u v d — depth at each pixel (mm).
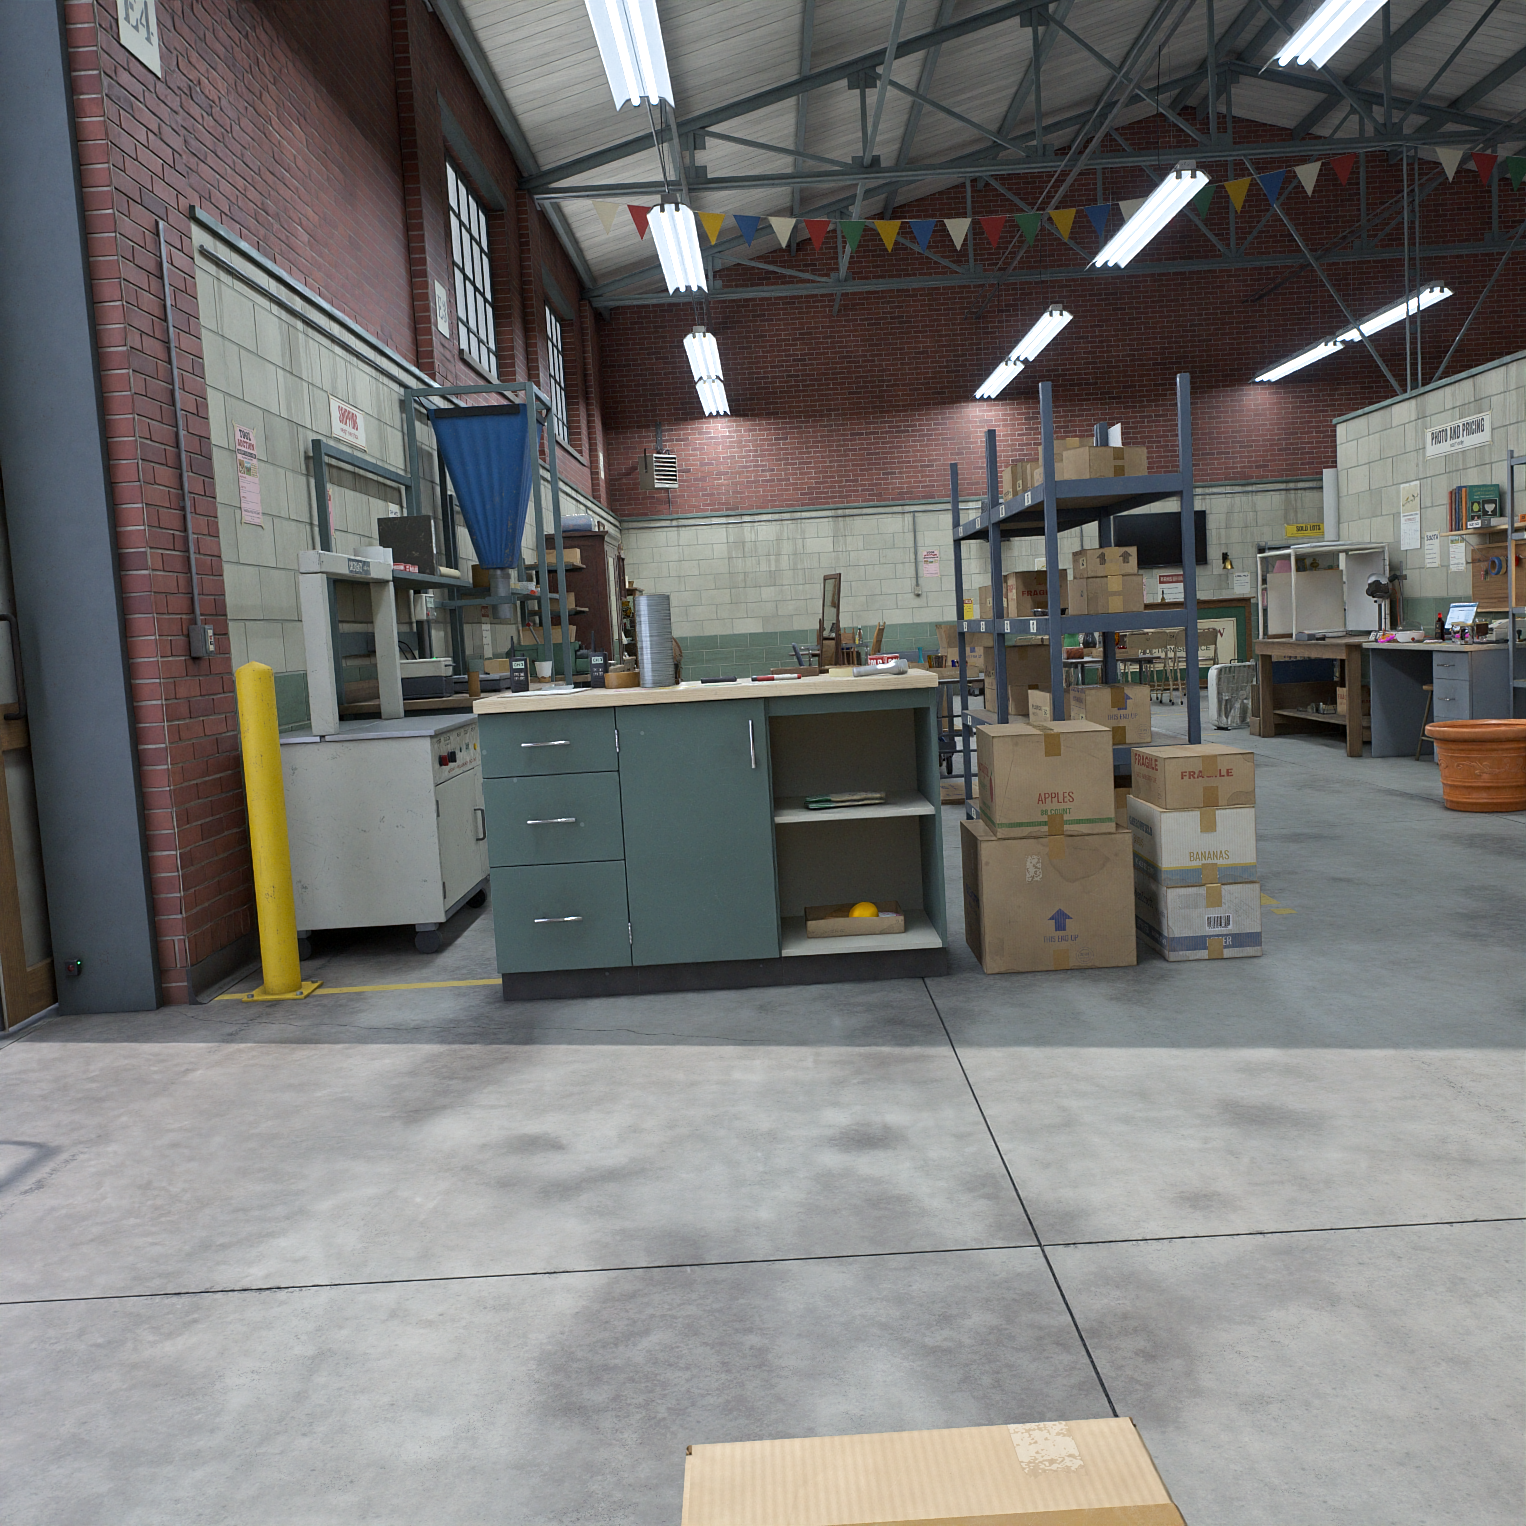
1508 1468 1788
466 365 10151
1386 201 19078
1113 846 4348
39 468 4406
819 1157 2966
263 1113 3467
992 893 4363
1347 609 11118
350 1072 3762
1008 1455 1108
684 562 19548
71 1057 4067
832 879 4834
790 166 15861
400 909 5093
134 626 4496
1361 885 5380
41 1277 2607
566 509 14200
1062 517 6113
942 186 18910
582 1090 3497
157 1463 1979
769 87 13316
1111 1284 2335
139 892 4526
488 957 5039
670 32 11414
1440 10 14947
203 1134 3340
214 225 5139
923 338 19263
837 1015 4029
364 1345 2280
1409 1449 1839
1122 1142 2949
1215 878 4393
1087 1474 1078
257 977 4942
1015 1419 1961
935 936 4412
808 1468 1108
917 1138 3041
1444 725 7265
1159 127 19002
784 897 4841
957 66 14514
